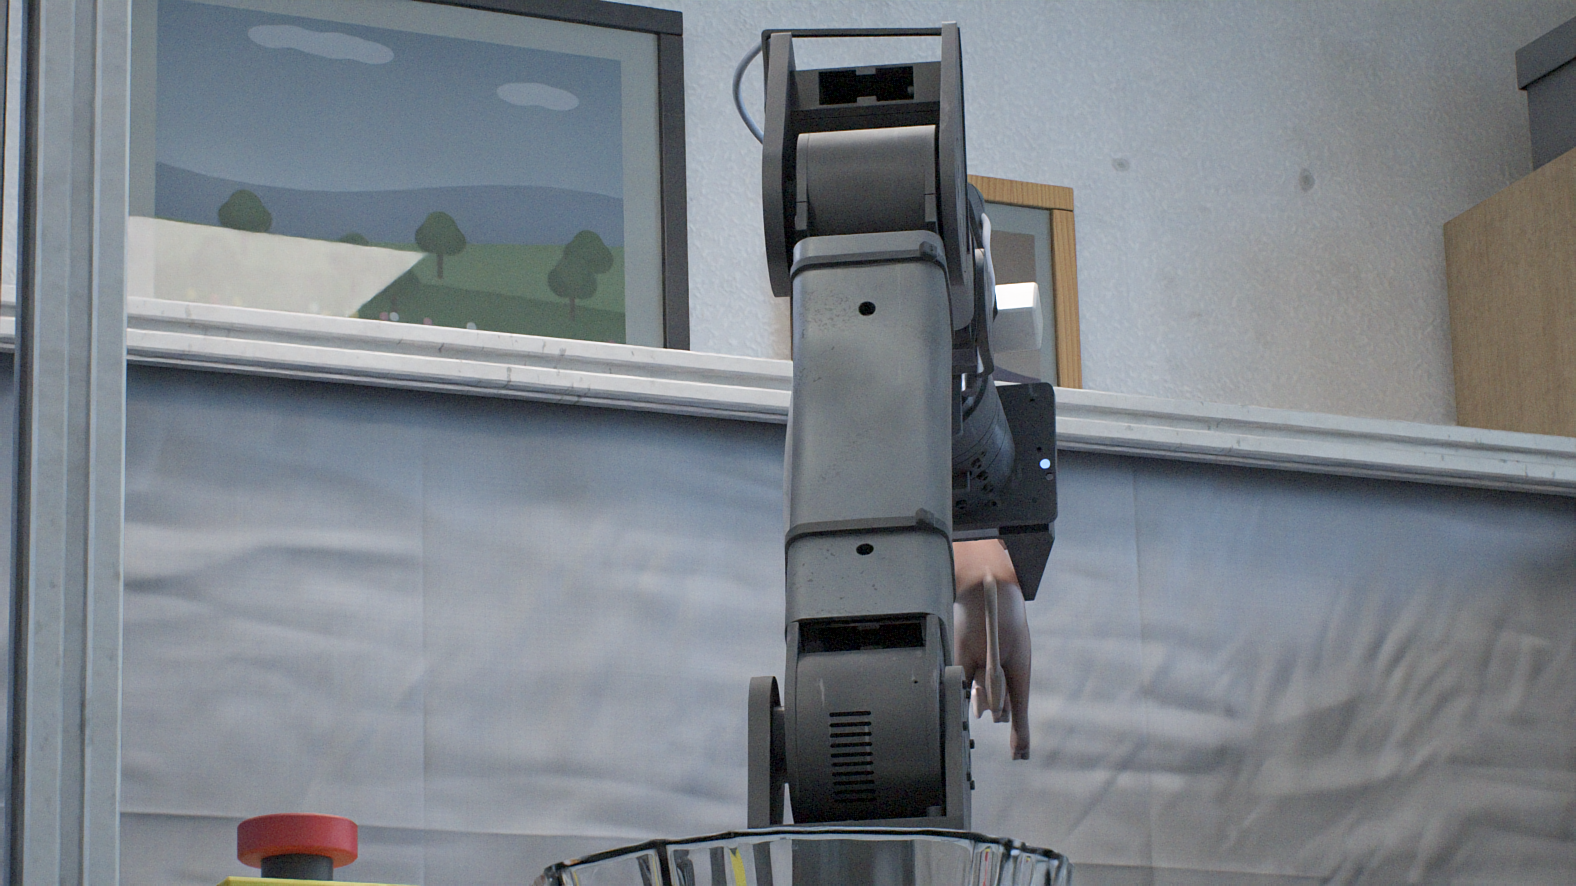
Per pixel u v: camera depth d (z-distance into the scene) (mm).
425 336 2531
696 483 2613
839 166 1763
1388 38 3670
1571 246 3442
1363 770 2737
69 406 1410
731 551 2612
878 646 1652
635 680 2560
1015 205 3453
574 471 2583
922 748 1583
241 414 2513
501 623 2543
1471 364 3557
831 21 3449
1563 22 3751
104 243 1422
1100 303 3483
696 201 3356
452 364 2533
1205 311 3522
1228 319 3529
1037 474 2172
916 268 1734
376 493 2534
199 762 2448
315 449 2526
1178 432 2706
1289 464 2753
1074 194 3500
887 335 1720
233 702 2464
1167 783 2677
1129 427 2694
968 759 1620
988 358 2044
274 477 2511
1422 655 2772
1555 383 3445
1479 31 3711
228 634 2474
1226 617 2727
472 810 2507
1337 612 2760
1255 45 3612
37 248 1414
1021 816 2639
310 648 2492
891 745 1584
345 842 1467
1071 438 2683
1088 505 2709
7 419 2463
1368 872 2719
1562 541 2835
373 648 2508
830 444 1694
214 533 2488
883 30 1847
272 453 2514
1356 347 3573
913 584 1631
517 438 2578
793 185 1786
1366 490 2791
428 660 2520
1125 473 2725
